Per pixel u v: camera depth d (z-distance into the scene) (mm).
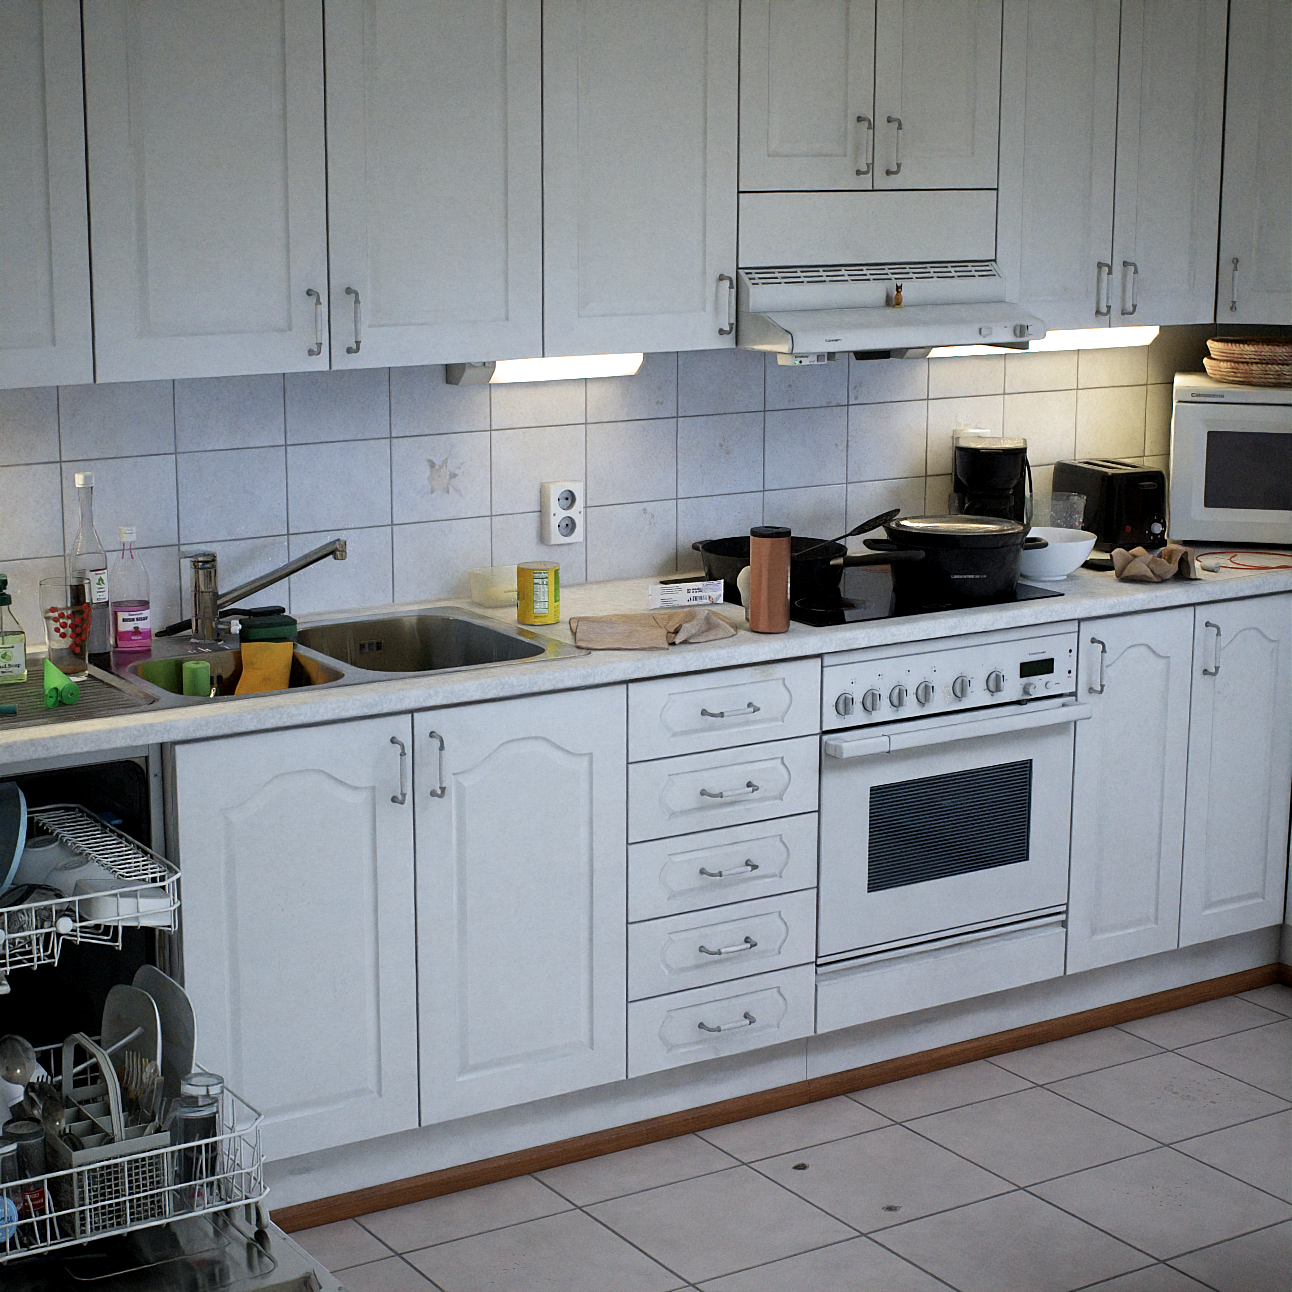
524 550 4700
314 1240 4027
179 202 3867
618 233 4305
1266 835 5067
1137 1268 3935
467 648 4438
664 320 4387
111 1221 3370
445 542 4605
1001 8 4671
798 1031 4482
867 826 4483
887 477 5138
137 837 3829
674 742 4224
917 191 4639
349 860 3924
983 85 4678
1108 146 4872
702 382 4851
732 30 4358
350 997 3968
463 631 4444
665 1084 4429
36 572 4191
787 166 4471
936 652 4502
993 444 4985
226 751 3777
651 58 4280
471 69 4099
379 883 3961
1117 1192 4217
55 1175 3283
